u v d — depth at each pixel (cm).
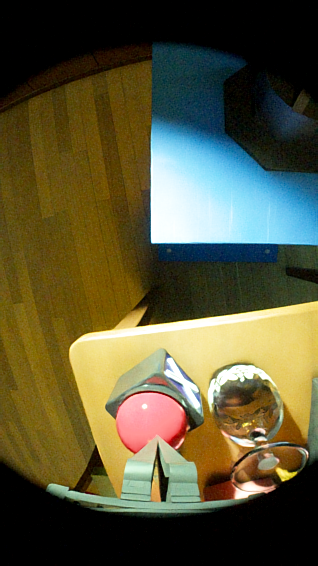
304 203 29.9
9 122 98.3
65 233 102.8
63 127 95.9
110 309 105.4
